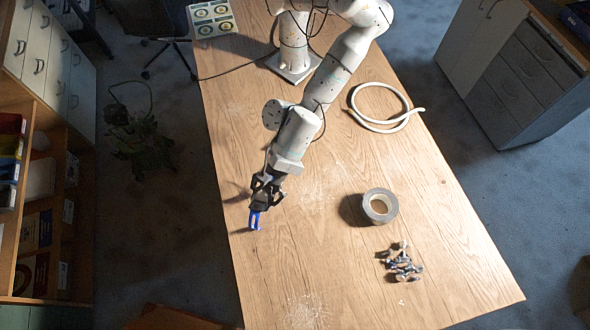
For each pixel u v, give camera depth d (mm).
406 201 1138
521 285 1834
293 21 1186
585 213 2045
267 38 1537
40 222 1627
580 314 1719
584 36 1512
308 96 966
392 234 1081
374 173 1191
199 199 2076
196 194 2093
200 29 1553
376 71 1438
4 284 1241
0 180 1389
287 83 1401
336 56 892
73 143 2057
